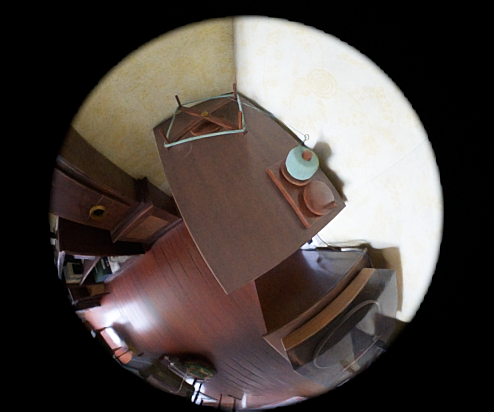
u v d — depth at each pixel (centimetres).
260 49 20.0
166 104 40.1
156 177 79.2
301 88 25.6
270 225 34.2
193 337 80.6
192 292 92.9
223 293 93.6
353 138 23.4
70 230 23.4
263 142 40.4
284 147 40.1
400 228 18.7
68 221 22.7
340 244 52.9
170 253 100.2
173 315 86.0
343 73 11.2
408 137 7.4
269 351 77.4
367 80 7.5
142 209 61.2
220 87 47.0
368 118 15.3
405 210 15.8
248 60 28.5
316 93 23.1
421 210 9.9
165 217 83.8
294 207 33.7
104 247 52.1
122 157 46.1
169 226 98.6
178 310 87.8
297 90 27.4
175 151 39.8
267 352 77.1
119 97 19.0
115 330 64.2
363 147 22.1
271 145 40.1
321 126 30.8
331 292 29.5
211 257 32.2
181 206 35.2
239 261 32.1
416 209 11.7
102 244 51.2
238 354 76.5
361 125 18.6
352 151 26.3
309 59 14.2
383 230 26.0
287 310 35.9
